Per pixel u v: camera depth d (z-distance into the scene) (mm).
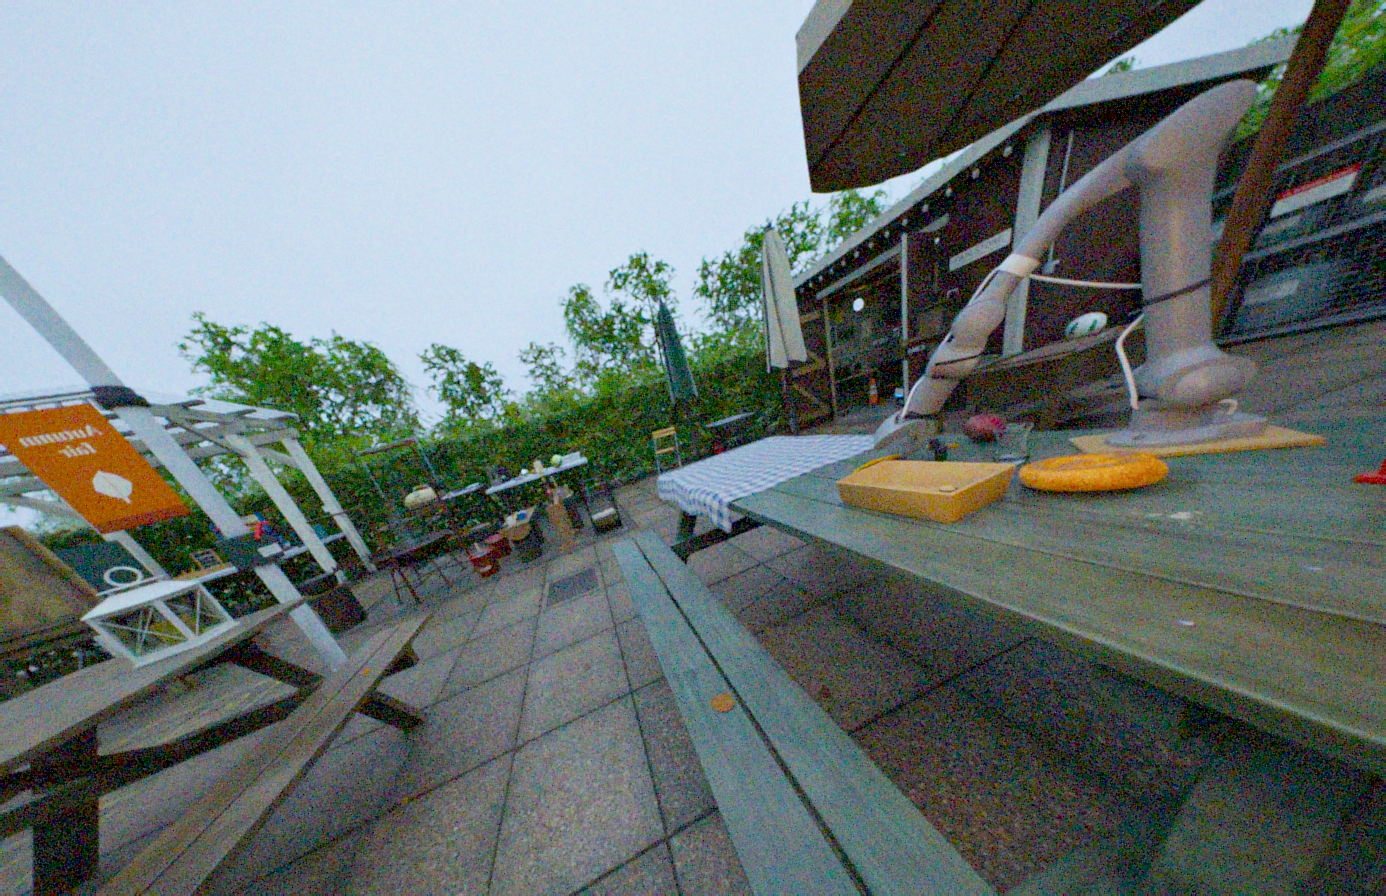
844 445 1212
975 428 828
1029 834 703
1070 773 771
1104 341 2193
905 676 1063
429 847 1011
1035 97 1839
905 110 1716
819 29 1044
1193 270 522
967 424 852
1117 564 387
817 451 1246
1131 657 300
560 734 1235
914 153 1979
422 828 1070
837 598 1488
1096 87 2733
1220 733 493
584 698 1366
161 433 1502
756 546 2183
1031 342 3372
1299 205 2898
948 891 387
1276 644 285
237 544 1618
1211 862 325
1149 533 419
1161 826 421
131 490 1530
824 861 430
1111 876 396
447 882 914
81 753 1248
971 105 1870
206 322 15645
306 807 1296
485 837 984
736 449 1810
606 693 1356
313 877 1049
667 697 1248
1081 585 372
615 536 3260
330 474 4631
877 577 1547
